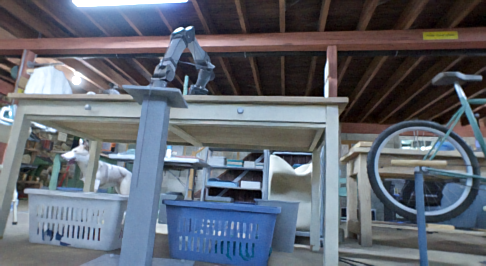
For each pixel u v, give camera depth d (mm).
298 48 3112
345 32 2981
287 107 1453
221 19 3255
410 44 2879
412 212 1821
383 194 1864
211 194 5526
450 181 1794
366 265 1603
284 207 1860
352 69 4215
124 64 4448
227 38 3183
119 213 1514
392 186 4804
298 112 1439
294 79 4711
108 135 2192
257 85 4593
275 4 2937
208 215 1417
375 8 2887
